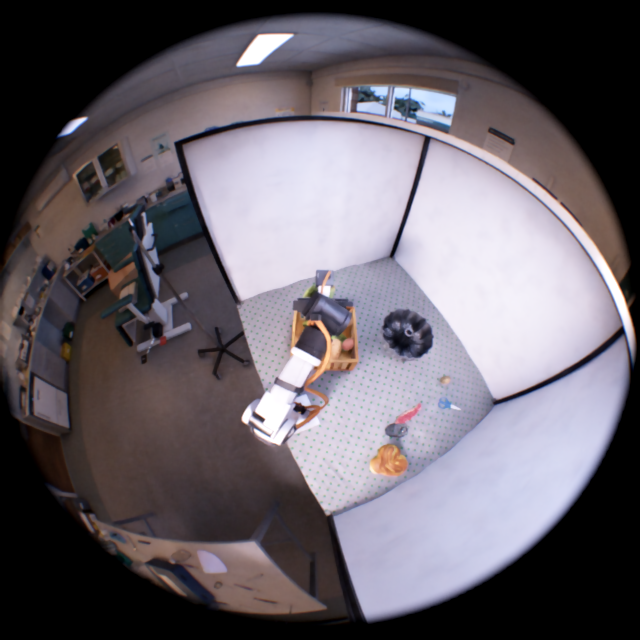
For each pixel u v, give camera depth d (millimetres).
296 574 615
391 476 612
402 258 1165
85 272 1915
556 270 327
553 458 126
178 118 1232
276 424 340
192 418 1421
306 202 724
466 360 875
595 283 161
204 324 1911
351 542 302
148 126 1053
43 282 1130
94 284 2081
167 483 1037
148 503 838
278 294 1069
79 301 2025
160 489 980
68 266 1469
